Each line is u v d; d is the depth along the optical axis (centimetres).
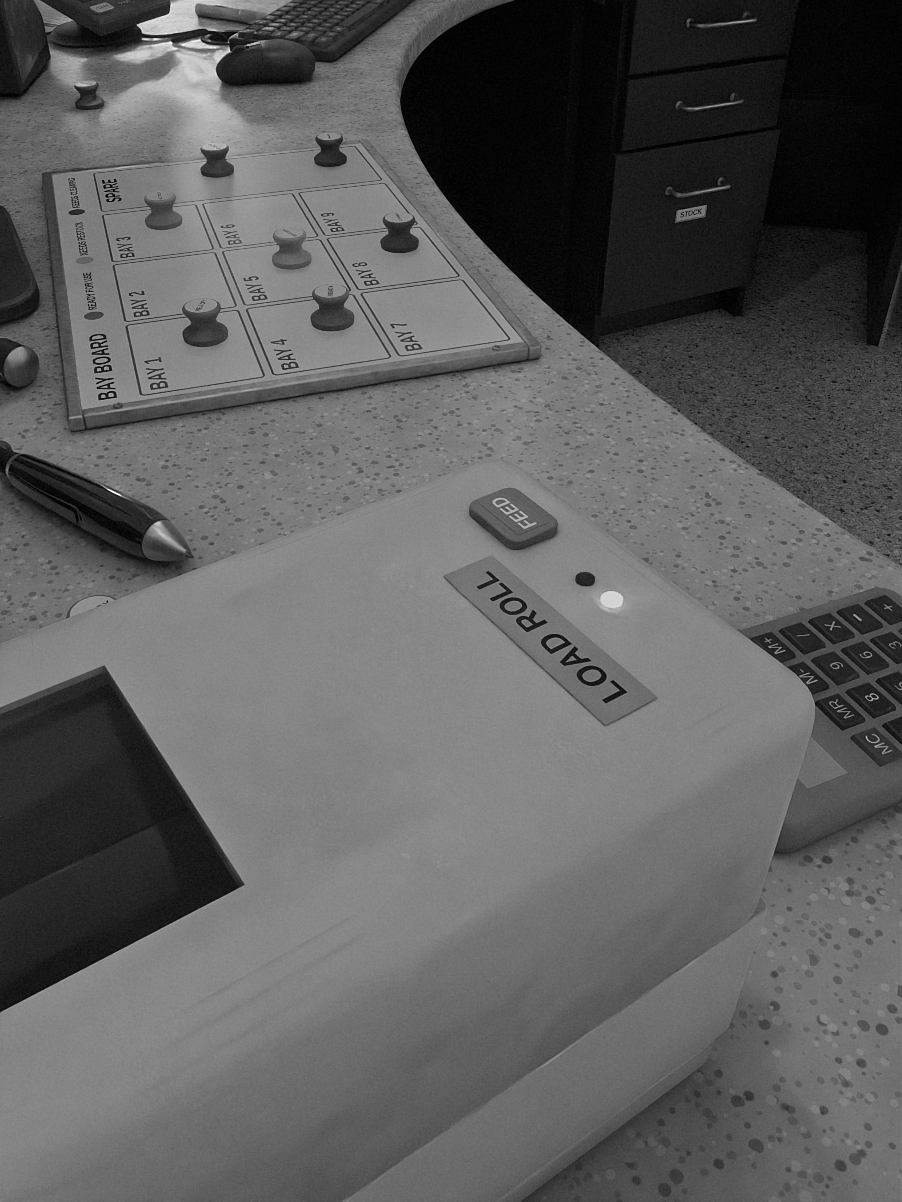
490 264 83.4
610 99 203.5
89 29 130.4
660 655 25.0
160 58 130.5
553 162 222.2
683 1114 33.7
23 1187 16.7
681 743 23.0
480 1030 23.0
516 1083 25.9
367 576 27.2
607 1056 28.5
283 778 22.2
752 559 55.2
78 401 65.4
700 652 25.1
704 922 27.2
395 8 147.1
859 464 201.0
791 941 38.3
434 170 269.3
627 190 213.1
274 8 151.0
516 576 27.2
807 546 56.0
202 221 87.7
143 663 24.8
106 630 25.7
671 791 22.5
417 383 69.1
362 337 72.0
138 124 110.5
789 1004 36.5
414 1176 25.4
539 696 24.0
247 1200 21.1
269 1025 18.5
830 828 41.3
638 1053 29.9
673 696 24.0
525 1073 25.8
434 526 28.8
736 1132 33.2
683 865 24.4
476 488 30.2
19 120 111.7
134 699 23.9
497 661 24.9
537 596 26.6
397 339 71.7
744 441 207.2
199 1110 18.2
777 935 38.5
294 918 19.7
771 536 56.6
